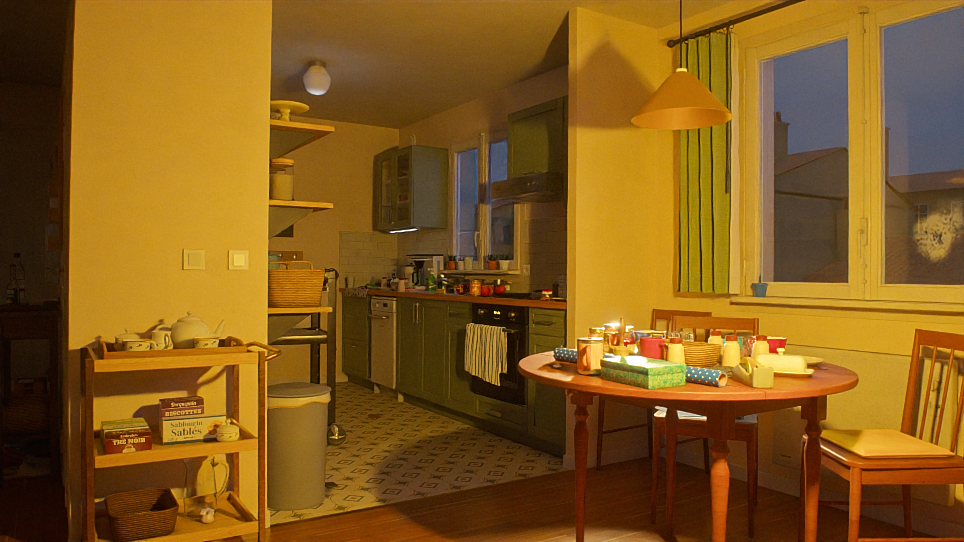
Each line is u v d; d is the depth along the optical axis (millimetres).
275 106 3001
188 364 2257
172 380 2630
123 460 2151
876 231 2946
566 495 3280
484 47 4411
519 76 5061
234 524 2345
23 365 5233
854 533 2170
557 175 4225
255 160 2798
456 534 2776
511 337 4216
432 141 6370
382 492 3301
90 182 2477
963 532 2633
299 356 6429
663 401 2179
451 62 4735
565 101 4227
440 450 4102
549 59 4647
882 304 2837
